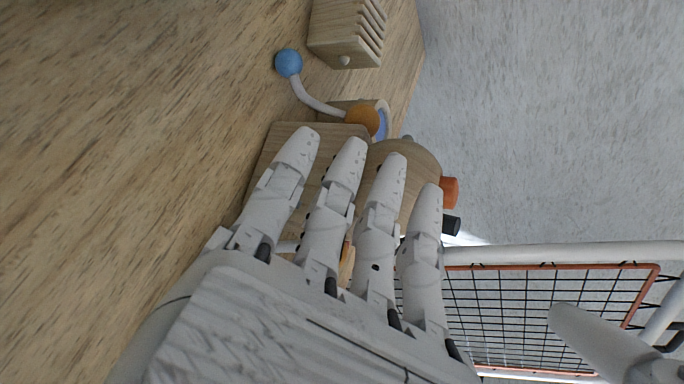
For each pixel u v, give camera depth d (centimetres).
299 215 22.0
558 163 73.5
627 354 9.2
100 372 16.8
